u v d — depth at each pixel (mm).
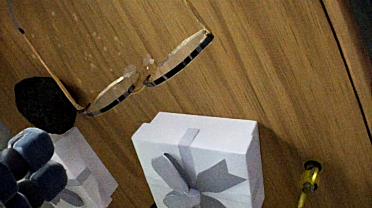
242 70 230
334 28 188
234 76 235
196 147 233
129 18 245
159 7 229
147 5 232
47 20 281
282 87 224
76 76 306
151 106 287
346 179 243
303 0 186
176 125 264
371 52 332
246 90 238
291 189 273
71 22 271
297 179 264
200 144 234
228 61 231
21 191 143
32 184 147
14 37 313
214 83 246
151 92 277
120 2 240
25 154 137
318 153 241
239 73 232
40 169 153
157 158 249
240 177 231
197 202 252
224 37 222
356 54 190
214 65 237
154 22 238
